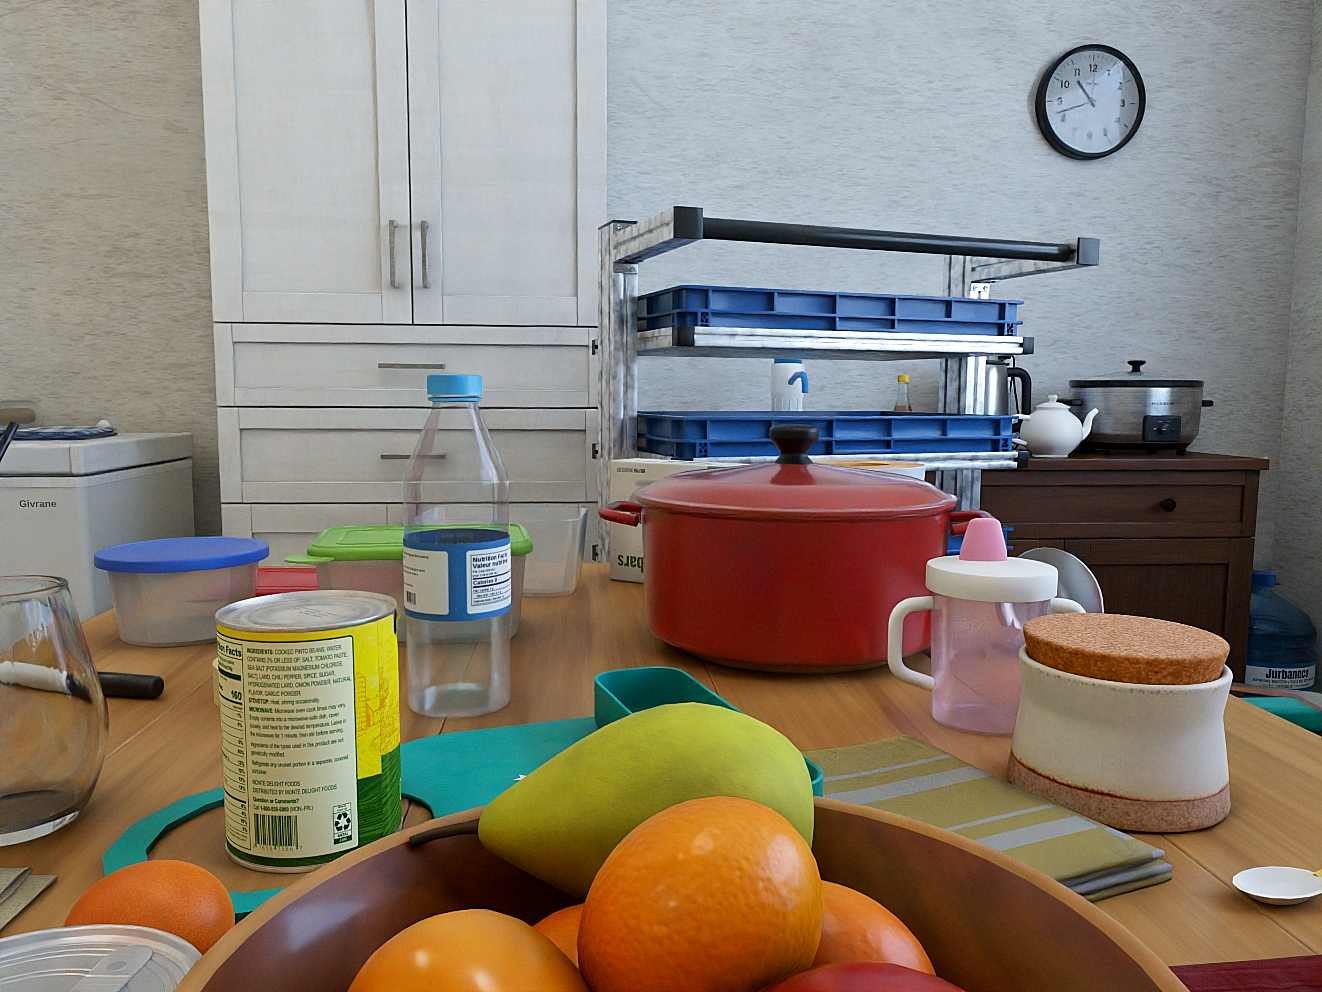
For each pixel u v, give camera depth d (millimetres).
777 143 2505
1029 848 398
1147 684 444
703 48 2464
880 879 308
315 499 2066
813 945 217
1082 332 2626
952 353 1591
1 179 2361
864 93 2509
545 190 2043
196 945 304
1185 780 443
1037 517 2279
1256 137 2607
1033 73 2539
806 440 747
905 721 595
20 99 2345
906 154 2535
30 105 2349
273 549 2078
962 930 285
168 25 2354
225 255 1997
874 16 2490
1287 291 2661
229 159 1977
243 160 1987
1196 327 2651
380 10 1970
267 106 1980
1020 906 276
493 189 2034
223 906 316
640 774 279
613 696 532
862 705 625
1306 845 434
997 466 1597
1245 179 2617
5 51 2331
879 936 244
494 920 216
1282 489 2702
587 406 2092
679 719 292
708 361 2552
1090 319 2624
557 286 2067
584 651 750
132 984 256
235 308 2010
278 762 398
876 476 727
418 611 588
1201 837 441
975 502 1797
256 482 2053
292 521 2067
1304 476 2620
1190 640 470
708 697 543
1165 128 2584
